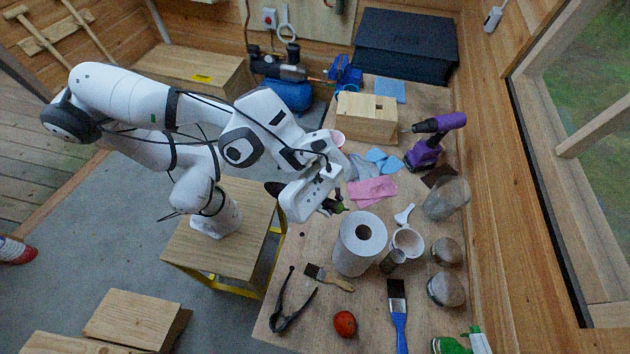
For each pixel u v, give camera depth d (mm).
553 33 755
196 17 2071
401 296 765
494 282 702
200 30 2156
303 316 741
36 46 1537
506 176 754
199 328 1455
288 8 1809
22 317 1473
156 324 1259
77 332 1435
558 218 585
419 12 1647
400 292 772
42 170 2037
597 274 484
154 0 2052
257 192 1196
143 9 2144
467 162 1019
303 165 520
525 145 734
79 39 1755
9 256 1537
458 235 900
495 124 879
